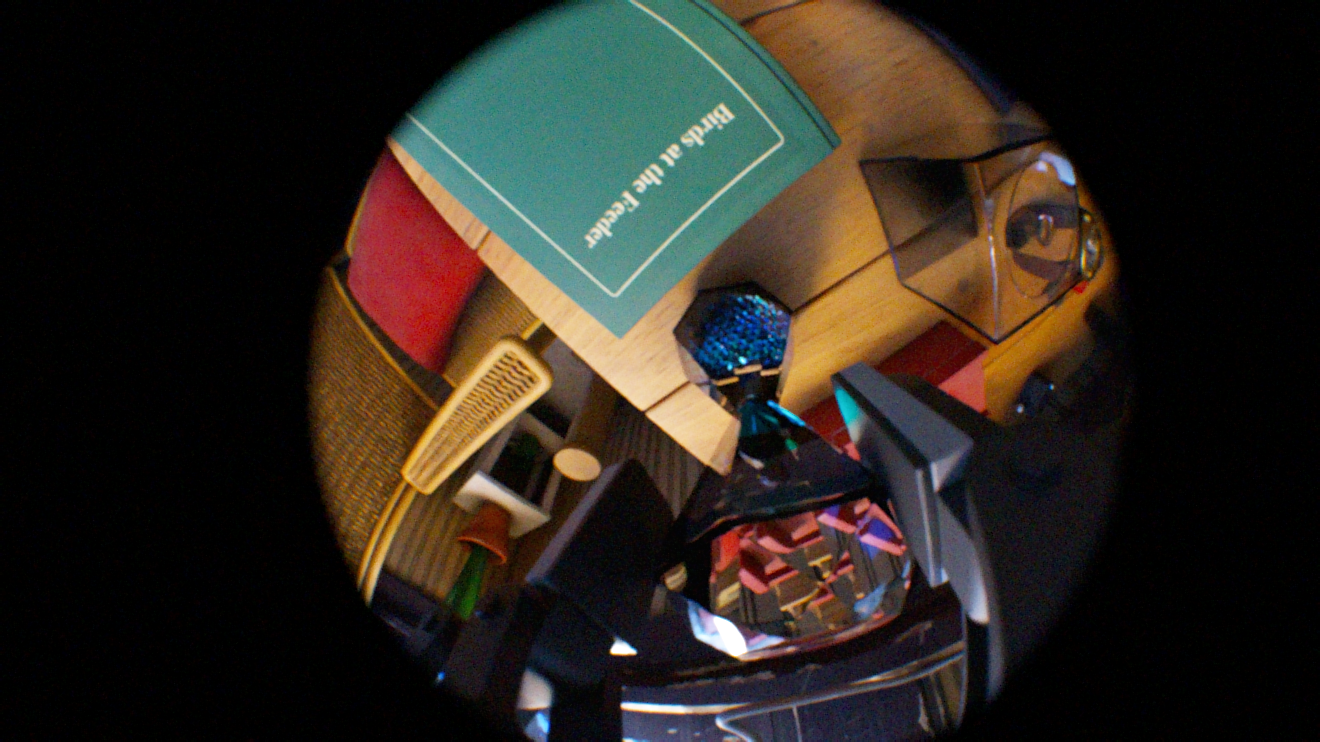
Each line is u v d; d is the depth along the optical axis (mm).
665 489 604
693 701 225
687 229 111
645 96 79
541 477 1088
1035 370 219
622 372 180
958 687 161
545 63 63
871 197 133
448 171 79
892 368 183
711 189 103
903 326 179
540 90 70
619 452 837
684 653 313
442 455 359
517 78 64
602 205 101
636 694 257
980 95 88
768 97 83
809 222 140
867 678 170
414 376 766
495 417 317
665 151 93
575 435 593
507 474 956
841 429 181
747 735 114
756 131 91
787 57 90
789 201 133
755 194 105
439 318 366
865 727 159
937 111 101
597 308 126
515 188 91
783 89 81
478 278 369
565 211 100
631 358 175
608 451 884
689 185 101
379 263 275
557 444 987
